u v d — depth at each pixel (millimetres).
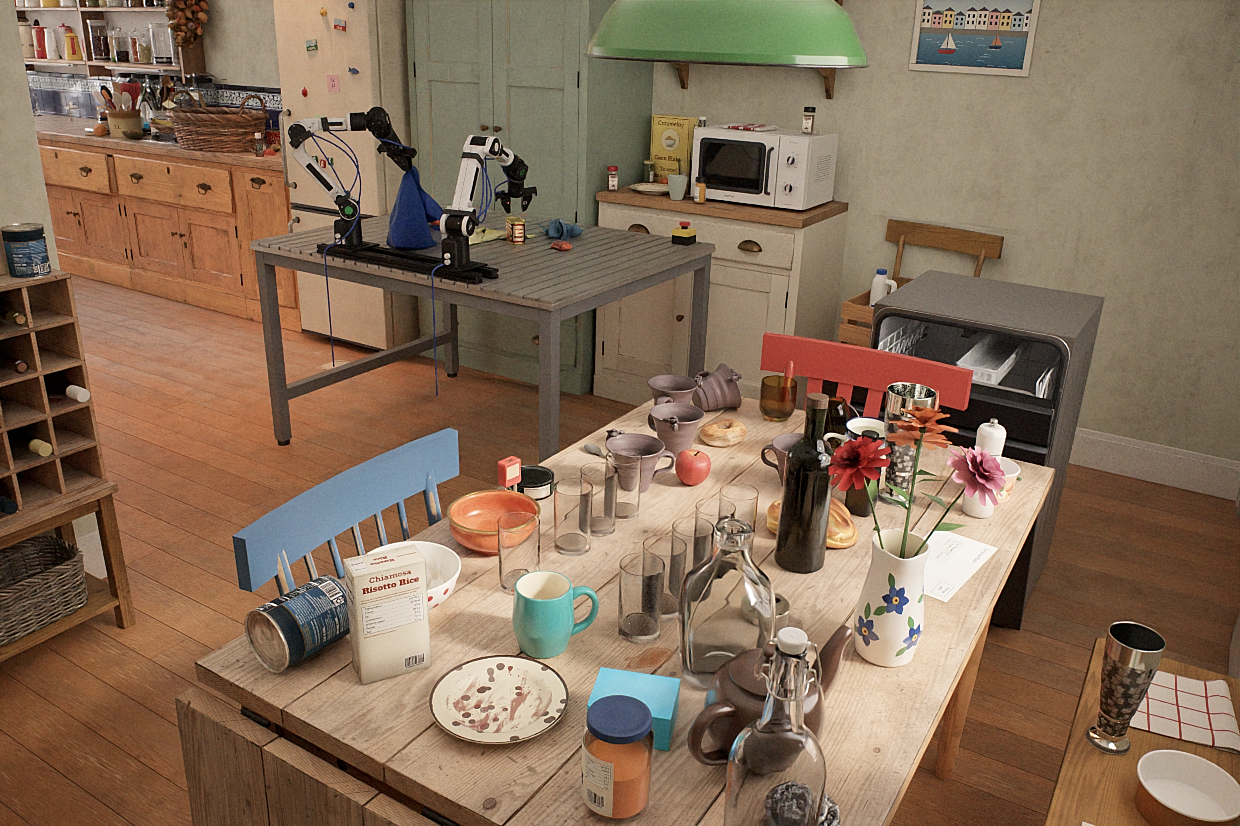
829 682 1158
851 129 3891
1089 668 1808
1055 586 2944
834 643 1161
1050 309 2582
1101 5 3307
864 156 3897
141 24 5985
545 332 2872
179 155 5152
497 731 1146
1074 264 3606
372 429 3915
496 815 1031
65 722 2232
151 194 5395
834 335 4198
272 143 5253
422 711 1185
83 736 2191
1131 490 3599
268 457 3634
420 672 1256
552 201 4131
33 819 1955
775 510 1623
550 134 4035
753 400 2226
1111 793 1502
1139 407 3635
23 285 2174
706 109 4192
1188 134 3287
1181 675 1792
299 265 3364
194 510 3224
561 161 4047
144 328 5079
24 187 2400
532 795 1062
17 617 2346
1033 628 2728
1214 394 3486
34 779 2060
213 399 4166
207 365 4569
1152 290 3493
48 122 6266
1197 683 1761
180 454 3633
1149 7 3234
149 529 3095
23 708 2271
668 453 1761
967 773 2177
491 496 1628
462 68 4156
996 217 3702
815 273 3825
